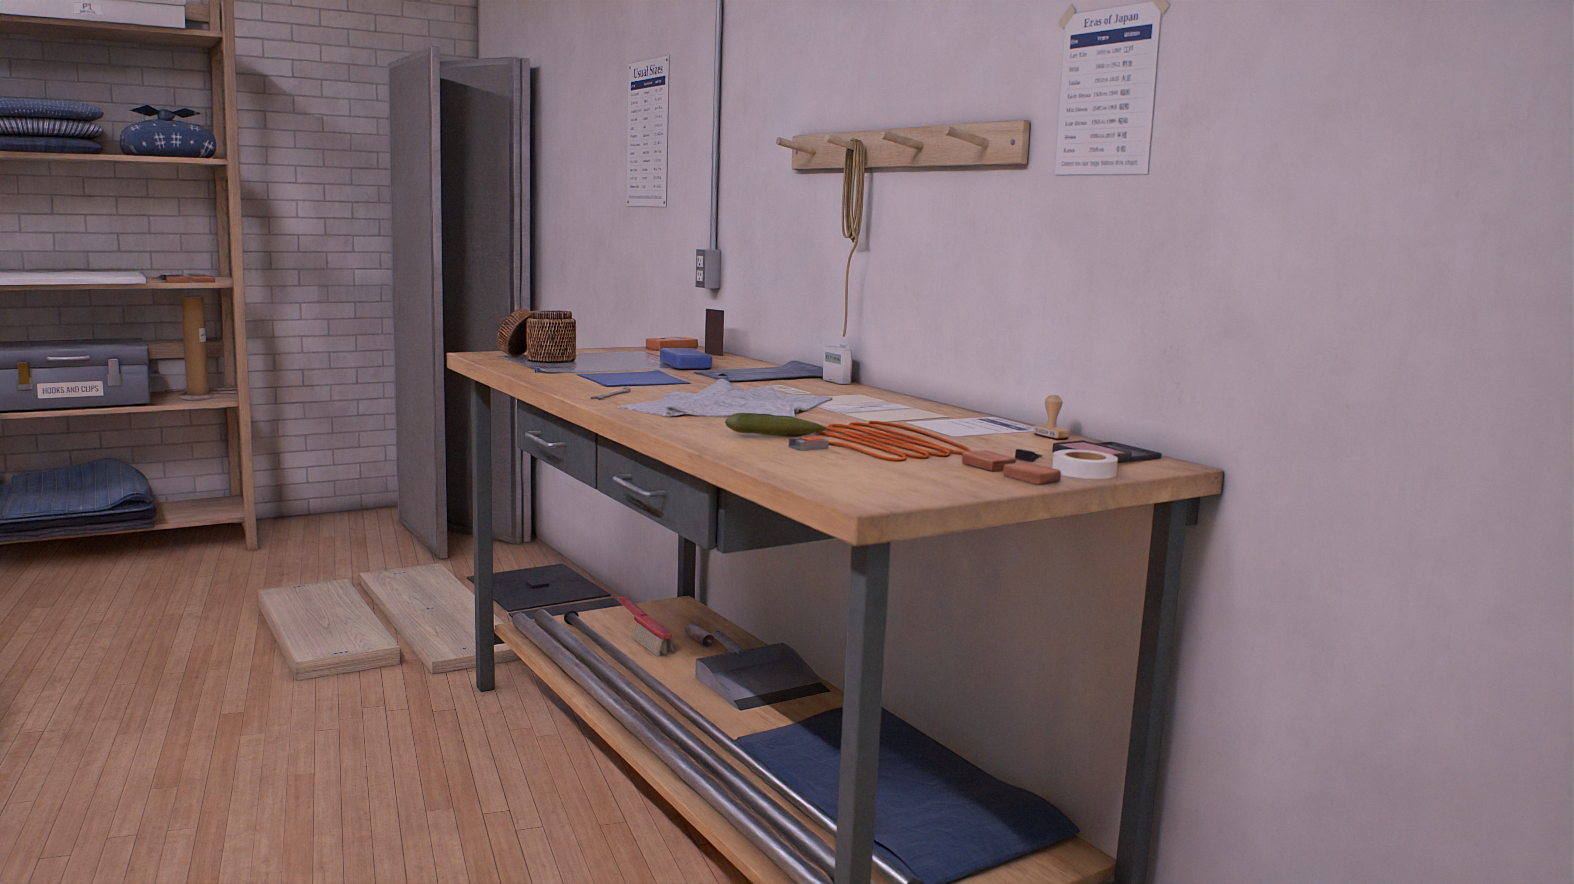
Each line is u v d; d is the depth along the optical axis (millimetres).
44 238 4133
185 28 4246
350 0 4527
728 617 3308
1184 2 1850
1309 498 1728
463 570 4151
